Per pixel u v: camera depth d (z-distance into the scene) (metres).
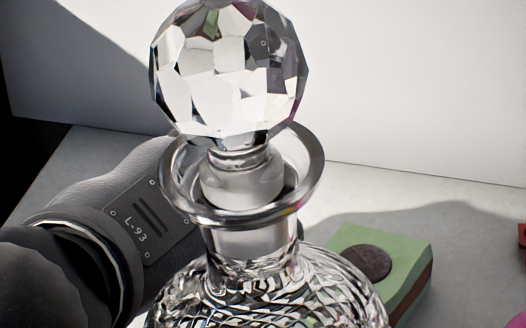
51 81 0.889
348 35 0.792
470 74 0.778
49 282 0.530
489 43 0.762
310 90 0.823
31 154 1.009
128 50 0.853
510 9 0.746
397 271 0.717
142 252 0.629
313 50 0.806
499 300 0.740
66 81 0.884
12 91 0.905
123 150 0.877
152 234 0.635
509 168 0.804
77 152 0.880
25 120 0.989
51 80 0.888
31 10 0.861
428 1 0.761
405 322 0.734
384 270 0.717
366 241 0.738
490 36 0.760
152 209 0.642
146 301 0.631
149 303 0.634
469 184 0.818
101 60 0.865
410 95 0.800
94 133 0.894
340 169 0.841
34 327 0.516
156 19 0.832
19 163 1.015
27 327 0.514
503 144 0.796
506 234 0.780
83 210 0.600
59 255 0.582
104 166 0.866
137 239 0.629
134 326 0.753
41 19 0.863
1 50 0.889
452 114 0.797
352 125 0.826
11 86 0.903
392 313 0.710
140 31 0.841
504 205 0.800
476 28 0.760
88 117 0.895
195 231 0.654
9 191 0.950
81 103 0.890
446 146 0.811
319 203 0.818
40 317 0.518
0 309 0.513
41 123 0.985
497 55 0.765
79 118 0.898
